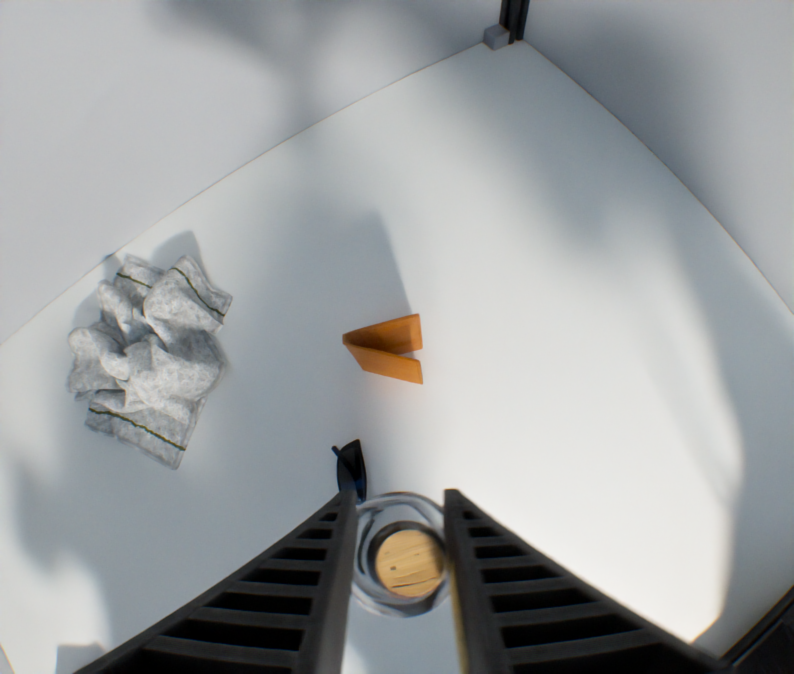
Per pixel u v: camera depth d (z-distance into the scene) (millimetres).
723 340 459
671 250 494
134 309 492
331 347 490
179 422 474
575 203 519
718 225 499
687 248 493
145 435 472
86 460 472
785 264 435
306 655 55
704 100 412
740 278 478
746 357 451
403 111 576
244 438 469
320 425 467
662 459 430
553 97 569
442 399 466
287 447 463
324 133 575
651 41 421
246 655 54
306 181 554
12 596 426
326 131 576
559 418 451
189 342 486
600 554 409
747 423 430
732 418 434
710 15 336
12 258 439
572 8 485
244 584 72
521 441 448
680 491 418
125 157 442
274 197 551
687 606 382
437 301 496
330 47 481
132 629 413
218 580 426
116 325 508
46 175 391
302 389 479
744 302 469
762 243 452
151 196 514
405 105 579
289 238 532
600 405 451
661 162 530
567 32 523
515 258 504
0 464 477
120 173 455
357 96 580
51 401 497
